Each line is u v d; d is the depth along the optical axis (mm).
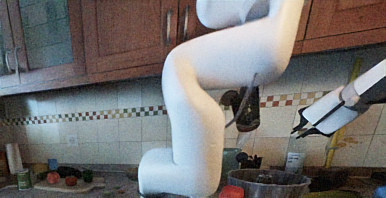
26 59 1110
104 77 997
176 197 467
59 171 1251
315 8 689
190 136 346
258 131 1111
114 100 1323
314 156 1062
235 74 315
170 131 1266
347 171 944
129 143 1380
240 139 1152
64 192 1106
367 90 498
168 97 351
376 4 644
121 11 885
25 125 1625
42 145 1630
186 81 332
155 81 1206
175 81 335
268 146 1117
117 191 1063
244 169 944
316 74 963
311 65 959
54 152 1612
